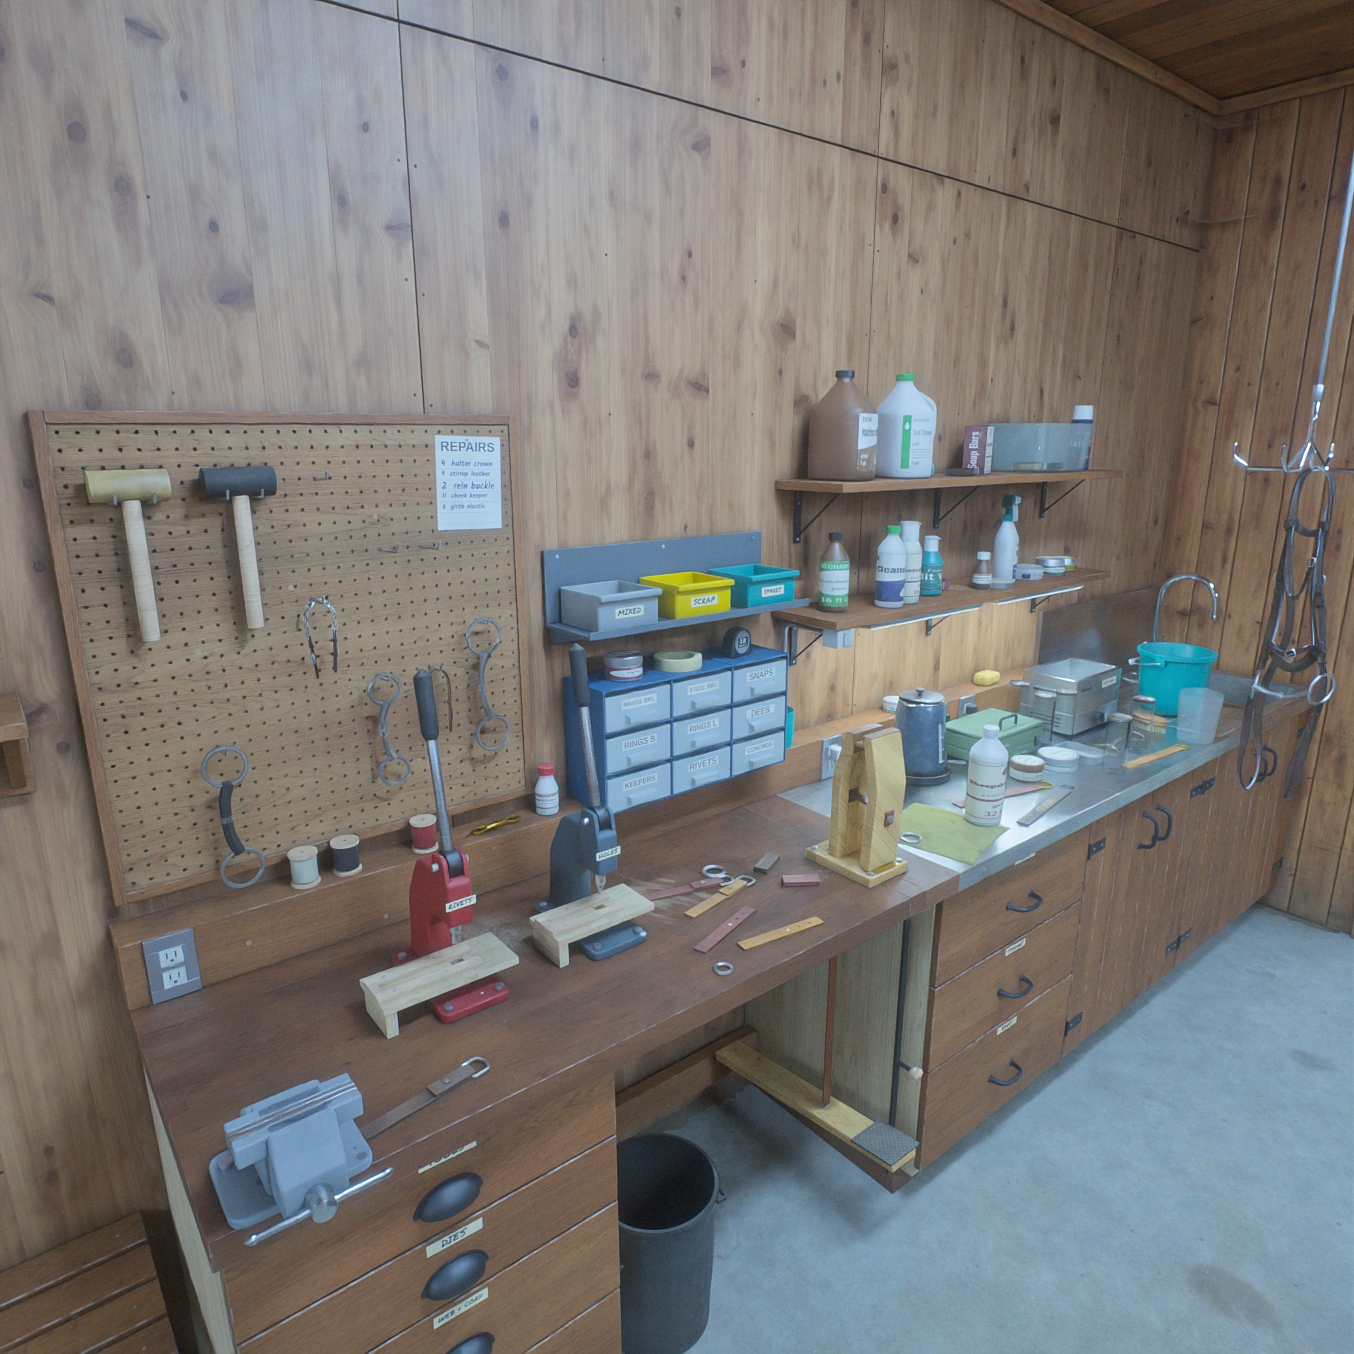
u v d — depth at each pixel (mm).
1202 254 3317
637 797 1902
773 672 2111
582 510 1879
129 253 1308
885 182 2240
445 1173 1242
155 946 1427
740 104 1924
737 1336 1835
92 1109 1509
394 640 1658
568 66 1668
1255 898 3305
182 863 1503
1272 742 3072
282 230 1427
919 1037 2033
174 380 1376
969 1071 2154
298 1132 1020
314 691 1585
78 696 1357
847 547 2420
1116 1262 1995
